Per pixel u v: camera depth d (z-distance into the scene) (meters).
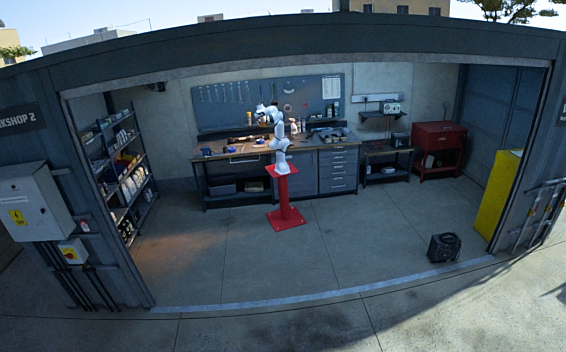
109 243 2.048
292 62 1.604
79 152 1.689
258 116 3.341
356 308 2.364
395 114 4.022
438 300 2.300
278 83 3.864
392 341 2.012
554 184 2.378
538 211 2.555
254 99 3.936
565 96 1.859
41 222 1.672
